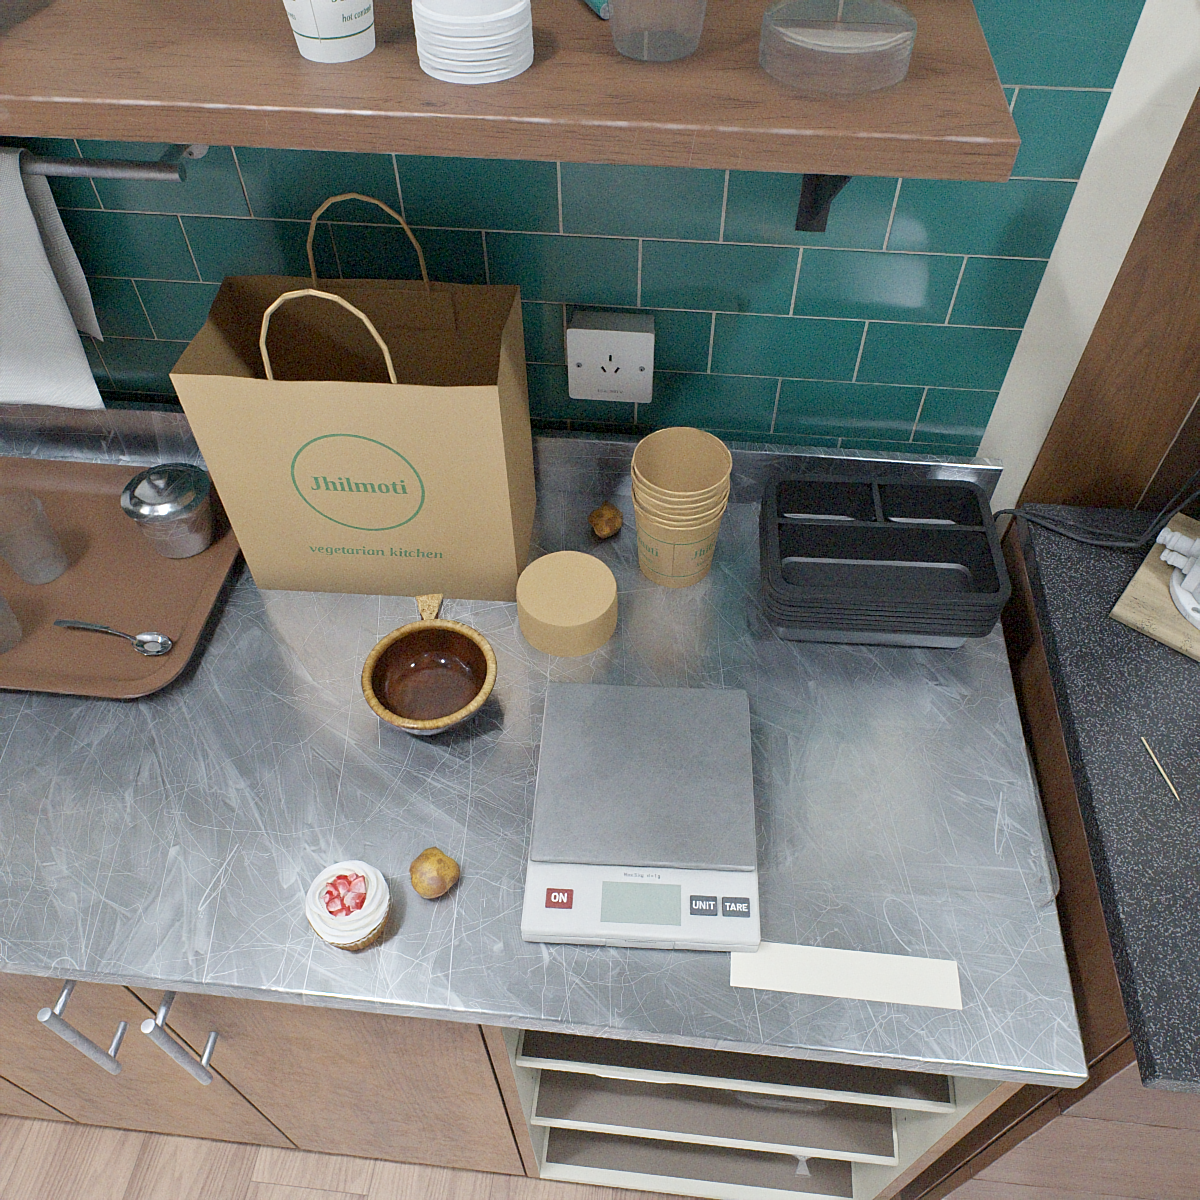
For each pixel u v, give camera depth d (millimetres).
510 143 637
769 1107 1210
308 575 1037
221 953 810
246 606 1045
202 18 728
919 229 902
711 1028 771
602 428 1119
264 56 685
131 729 948
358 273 999
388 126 637
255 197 947
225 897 841
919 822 883
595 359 1007
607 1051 1016
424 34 647
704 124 618
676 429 1003
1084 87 797
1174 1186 1047
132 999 944
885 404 1054
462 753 930
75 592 1054
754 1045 769
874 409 1060
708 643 1011
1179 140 820
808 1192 1380
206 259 1005
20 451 1197
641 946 806
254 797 901
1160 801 873
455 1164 1397
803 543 1004
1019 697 1075
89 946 814
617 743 890
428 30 641
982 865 857
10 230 909
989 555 965
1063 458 1083
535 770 918
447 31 635
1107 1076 812
